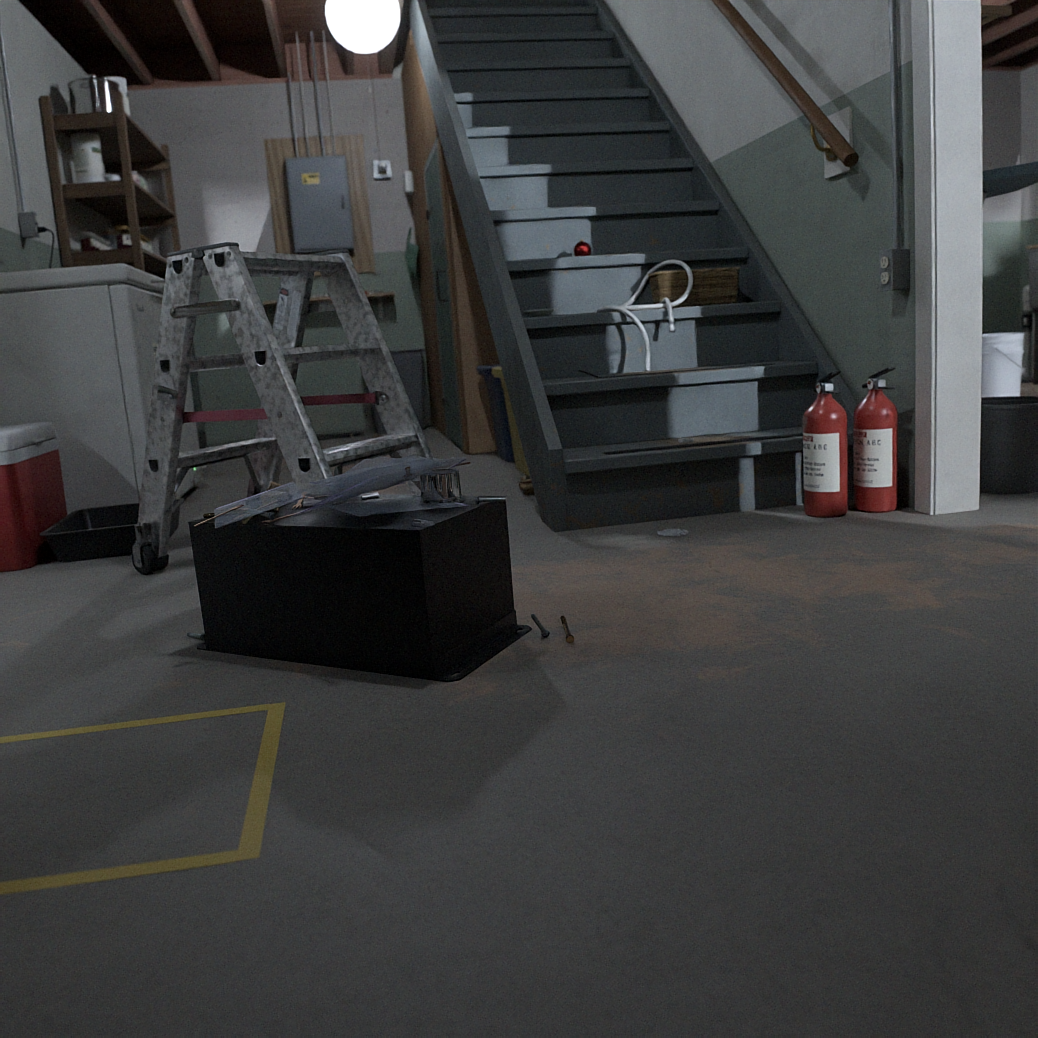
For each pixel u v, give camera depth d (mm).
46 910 864
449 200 4010
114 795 1099
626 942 765
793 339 2816
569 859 897
